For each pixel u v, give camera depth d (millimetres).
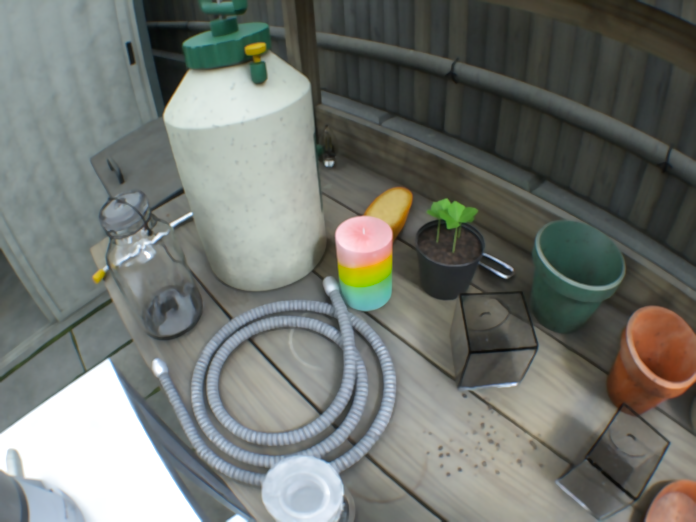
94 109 1318
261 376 468
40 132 1182
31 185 1245
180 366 478
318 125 833
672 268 561
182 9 1480
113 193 844
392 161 726
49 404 393
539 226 555
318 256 588
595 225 657
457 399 435
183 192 819
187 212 716
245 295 563
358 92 1017
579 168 669
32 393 1314
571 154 668
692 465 314
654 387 322
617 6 298
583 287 404
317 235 567
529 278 561
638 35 300
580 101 597
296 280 571
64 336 1553
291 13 665
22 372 1388
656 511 286
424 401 437
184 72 1719
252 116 398
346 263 486
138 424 387
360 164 799
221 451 397
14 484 228
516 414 413
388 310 534
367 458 393
